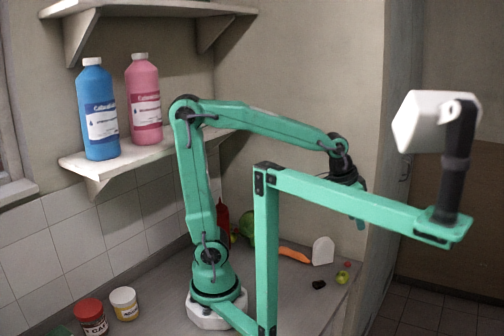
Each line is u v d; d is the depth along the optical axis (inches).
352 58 36.27
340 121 39.36
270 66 42.32
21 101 25.92
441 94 13.69
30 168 28.08
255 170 21.73
